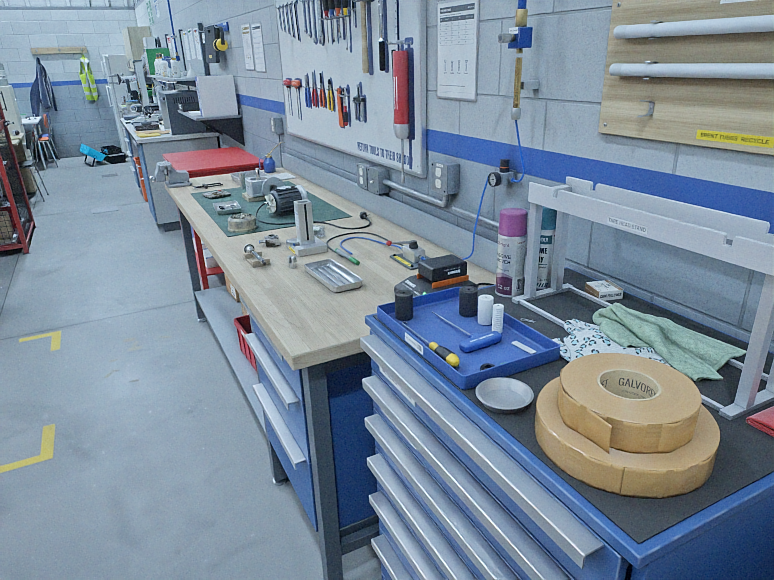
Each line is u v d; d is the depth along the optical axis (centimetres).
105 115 1025.0
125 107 865.9
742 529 75.5
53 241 538.8
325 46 266.9
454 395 96.5
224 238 221.9
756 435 83.5
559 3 137.7
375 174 238.0
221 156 396.8
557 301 129.8
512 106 160.5
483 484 94.3
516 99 148.8
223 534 199.7
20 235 499.1
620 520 69.4
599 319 114.7
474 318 122.3
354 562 186.9
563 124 144.6
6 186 482.2
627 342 105.0
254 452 240.7
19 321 372.3
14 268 470.3
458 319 122.1
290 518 205.6
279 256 199.7
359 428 162.0
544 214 130.0
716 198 112.1
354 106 247.2
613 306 112.6
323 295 165.9
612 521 69.5
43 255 500.0
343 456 162.8
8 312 386.5
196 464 234.8
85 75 979.1
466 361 105.5
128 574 185.5
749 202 106.5
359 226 231.2
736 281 112.0
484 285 168.9
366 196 253.1
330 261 188.4
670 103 115.6
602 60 129.8
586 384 80.2
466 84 177.0
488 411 91.2
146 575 184.9
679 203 101.7
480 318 118.7
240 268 189.6
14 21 922.4
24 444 251.0
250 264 193.0
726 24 99.6
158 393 286.0
